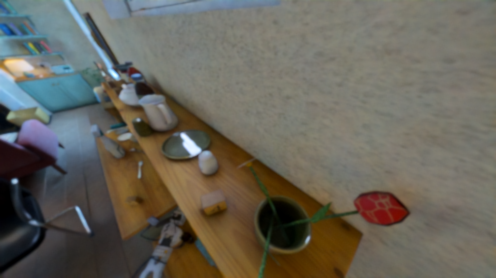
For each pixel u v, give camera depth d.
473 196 0.146
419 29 0.118
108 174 0.859
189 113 0.647
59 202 1.505
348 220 0.293
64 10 2.609
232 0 0.331
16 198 0.938
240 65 0.282
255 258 0.249
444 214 0.171
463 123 0.126
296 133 0.271
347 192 0.258
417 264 0.232
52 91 2.793
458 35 0.107
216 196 0.291
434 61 0.120
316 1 0.154
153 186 0.796
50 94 2.797
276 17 0.190
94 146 2.186
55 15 2.577
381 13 0.127
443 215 0.172
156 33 0.482
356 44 0.149
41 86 2.674
